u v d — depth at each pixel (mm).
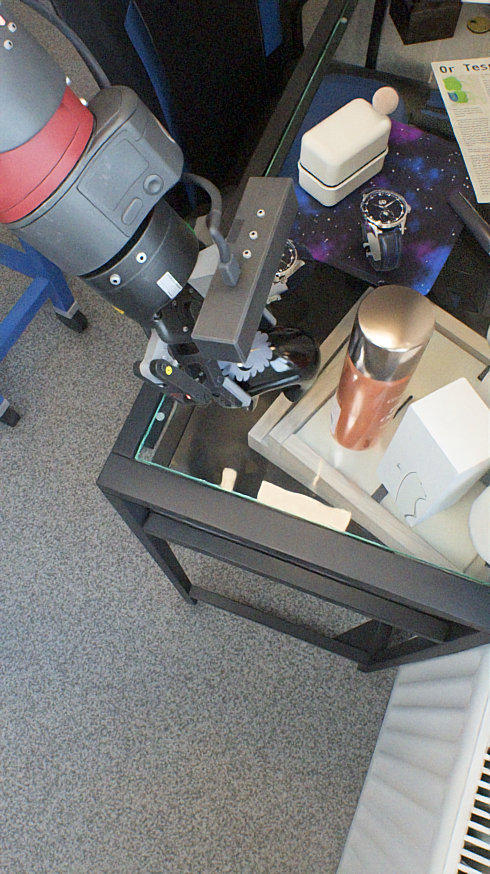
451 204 632
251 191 414
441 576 511
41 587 1269
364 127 602
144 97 731
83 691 1195
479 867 652
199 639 1219
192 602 1193
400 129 684
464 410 416
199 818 1108
